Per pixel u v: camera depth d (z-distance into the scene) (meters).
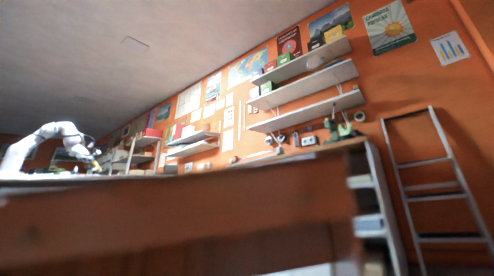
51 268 0.484
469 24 1.429
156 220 0.419
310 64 1.851
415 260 1.239
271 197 0.452
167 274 0.768
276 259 0.811
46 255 0.380
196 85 3.438
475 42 1.422
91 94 3.386
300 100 2.121
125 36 2.331
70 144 1.406
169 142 2.796
